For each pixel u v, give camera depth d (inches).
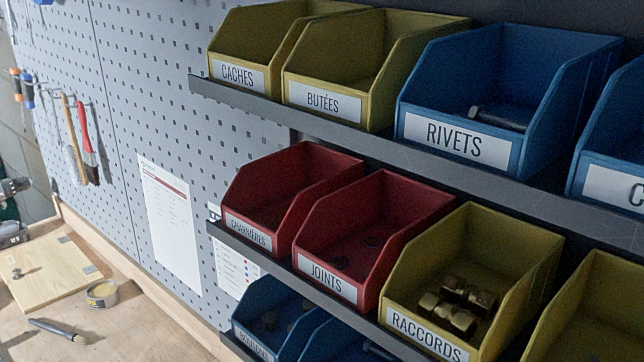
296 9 24.00
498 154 13.32
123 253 58.02
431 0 20.39
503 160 13.27
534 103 18.31
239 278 39.52
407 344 17.92
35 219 86.51
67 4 45.34
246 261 37.83
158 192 44.89
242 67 19.87
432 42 15.34
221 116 33.75
